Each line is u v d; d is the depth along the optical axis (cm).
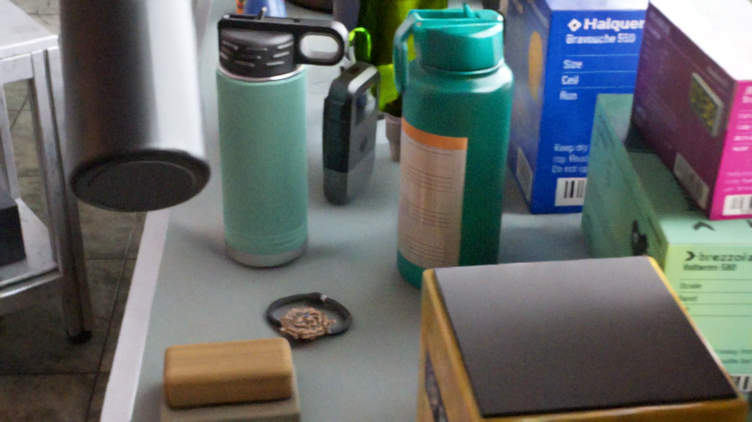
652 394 60.8
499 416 59.3
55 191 162.8
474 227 90.9
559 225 104.8
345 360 85.7
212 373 77.0
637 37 98.3
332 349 86.9
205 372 77.0
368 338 88.3
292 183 93.8
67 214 166.5
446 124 86.0
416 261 93.4
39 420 160.8
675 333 66.0
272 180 92.6
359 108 102.5
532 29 103.3
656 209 79.3
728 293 77.4
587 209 101.6
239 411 77.9
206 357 78.4
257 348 79.5
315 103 128.5
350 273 96.6
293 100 90.2
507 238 102.5
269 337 88.1
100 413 162.5
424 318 72.6
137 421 78.8
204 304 92.0
